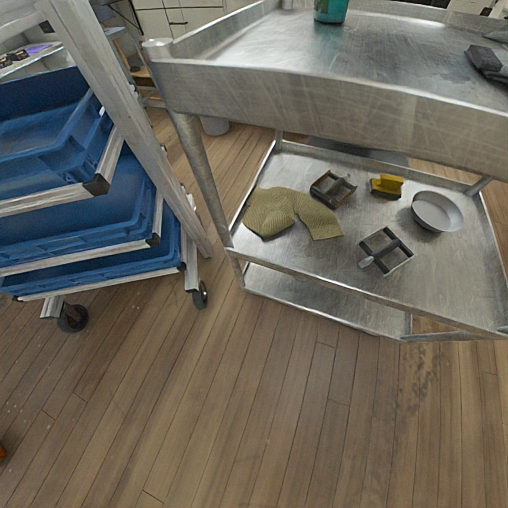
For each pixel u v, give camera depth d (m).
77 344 0.764
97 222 0.478
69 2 0.209
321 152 0.587
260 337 0.769
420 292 0.377
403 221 0.465
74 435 0.612
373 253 0.398
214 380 0.699
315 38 0.220
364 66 0.171
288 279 0.730
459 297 0.368
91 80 0.283
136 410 0.654
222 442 0.608
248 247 0.439
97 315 0.823
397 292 0.379
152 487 0.548
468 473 0.527
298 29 0.245
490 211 1.057
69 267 0.619
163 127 1.558
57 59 1.514
